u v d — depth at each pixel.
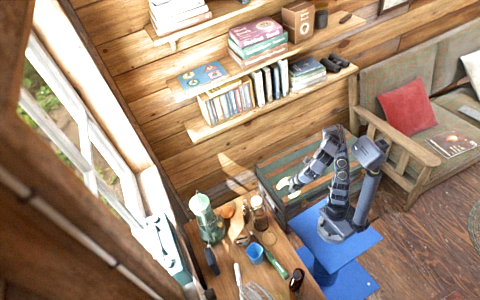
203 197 1.209
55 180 0.327
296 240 2.197
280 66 1.619
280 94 1.770
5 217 0.327
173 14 1.181
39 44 0.930
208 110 1.590
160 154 1.851
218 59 1.594
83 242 0.394
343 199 1.227
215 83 1.432
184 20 1.199
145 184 1.442
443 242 2.002
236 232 1.386
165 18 1.179
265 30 1.411
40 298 0.444
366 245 1.404
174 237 1.073
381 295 1.854
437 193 2.251
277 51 1.483
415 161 1.999
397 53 2.215
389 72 2.052
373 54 2.106
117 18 1.257
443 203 2.189
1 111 0.281
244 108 1.704
